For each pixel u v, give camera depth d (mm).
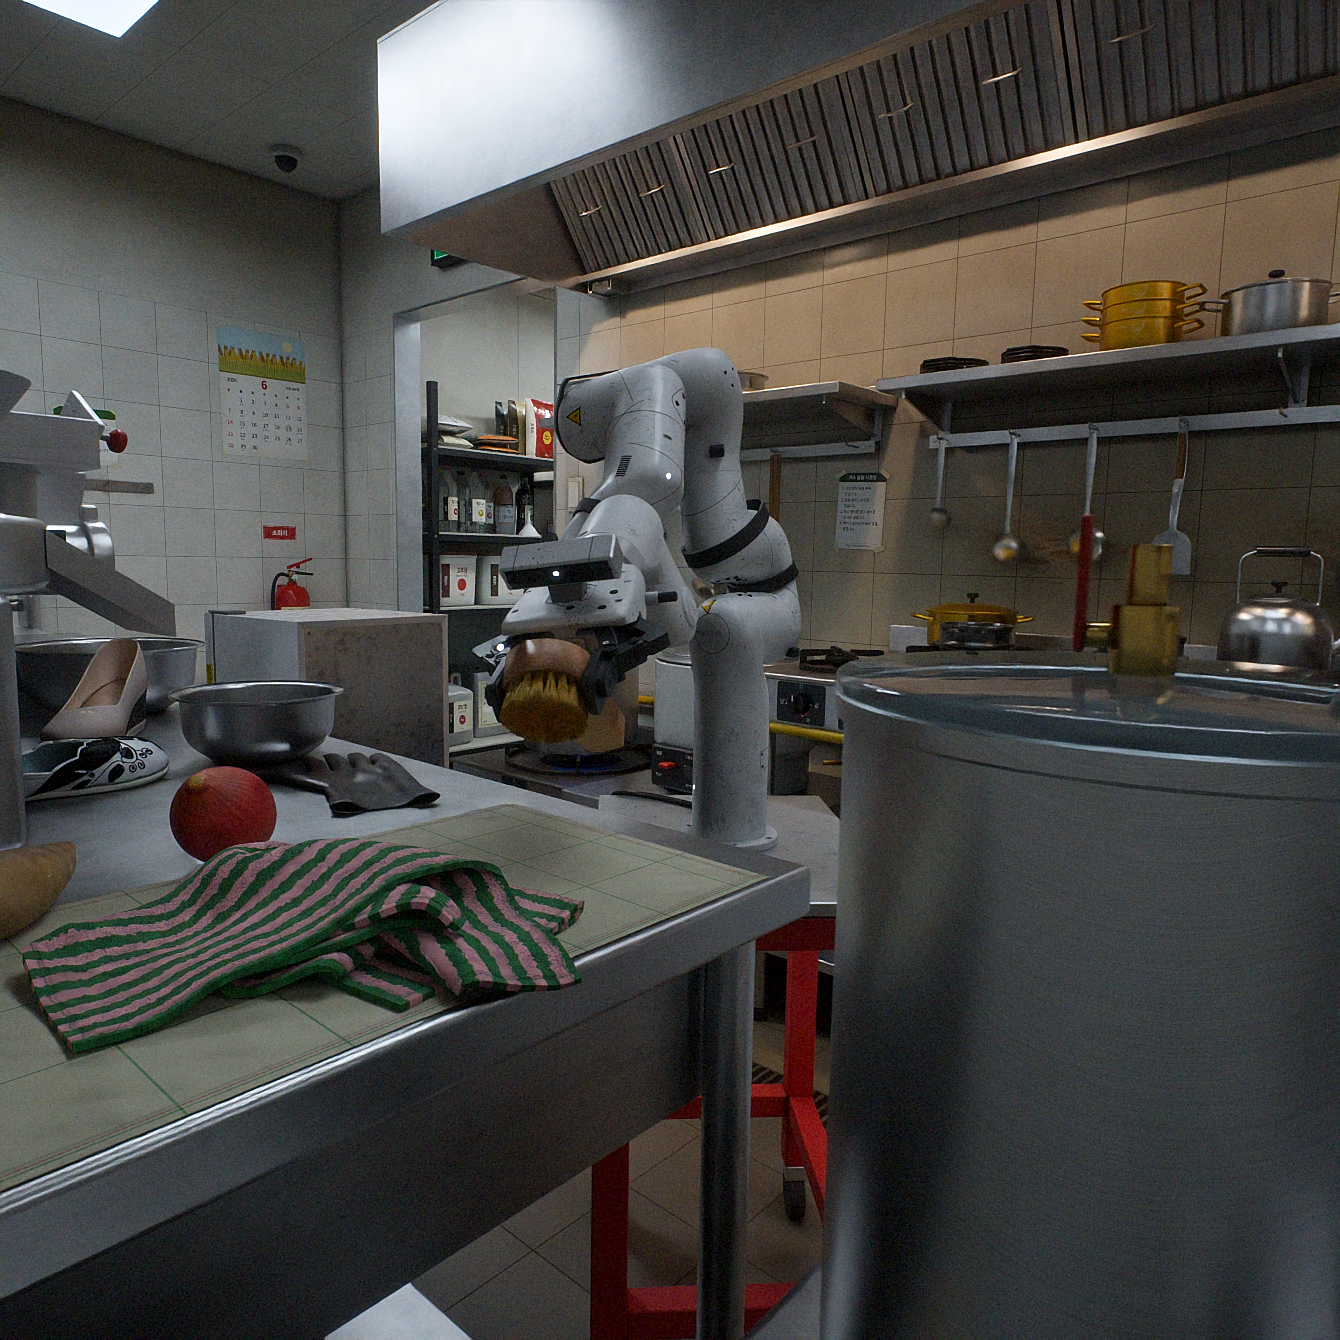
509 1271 1368
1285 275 1943
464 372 4856
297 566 4176
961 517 2442
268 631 2429
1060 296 2238
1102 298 2177
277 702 981
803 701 1927
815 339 2688
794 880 701
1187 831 254
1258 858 251
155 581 3841
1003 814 280
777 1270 1379
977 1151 294
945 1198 304
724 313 2892
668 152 2684
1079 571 352
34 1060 424
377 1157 523
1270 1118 258
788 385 2760
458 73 2324
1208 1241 264
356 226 4188
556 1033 530
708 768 1161
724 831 1160
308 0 2710
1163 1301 269
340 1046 441
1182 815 254
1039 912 275
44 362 3486
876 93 2271
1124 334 1953
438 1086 471
